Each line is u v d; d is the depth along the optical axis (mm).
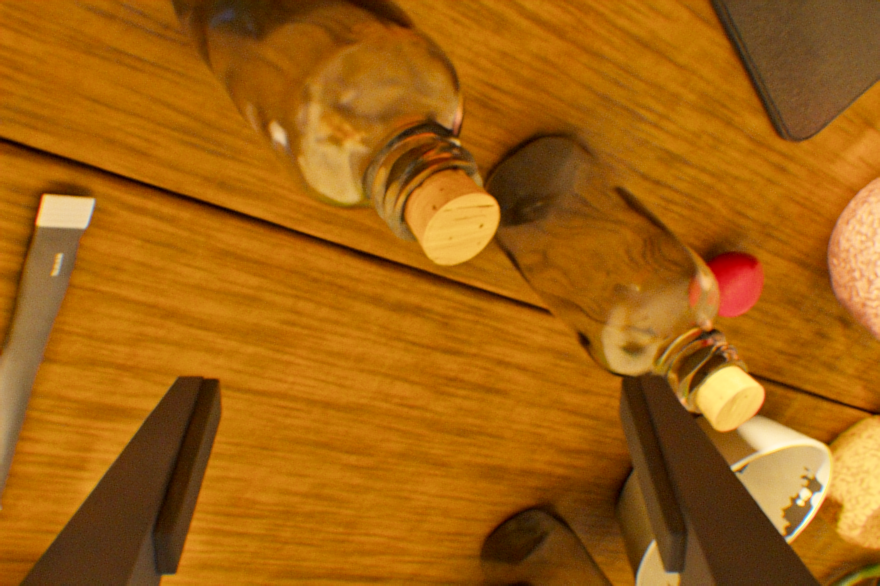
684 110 381
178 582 407
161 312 329
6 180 281
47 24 262
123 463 130
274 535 416
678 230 419
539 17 328
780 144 417
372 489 427
